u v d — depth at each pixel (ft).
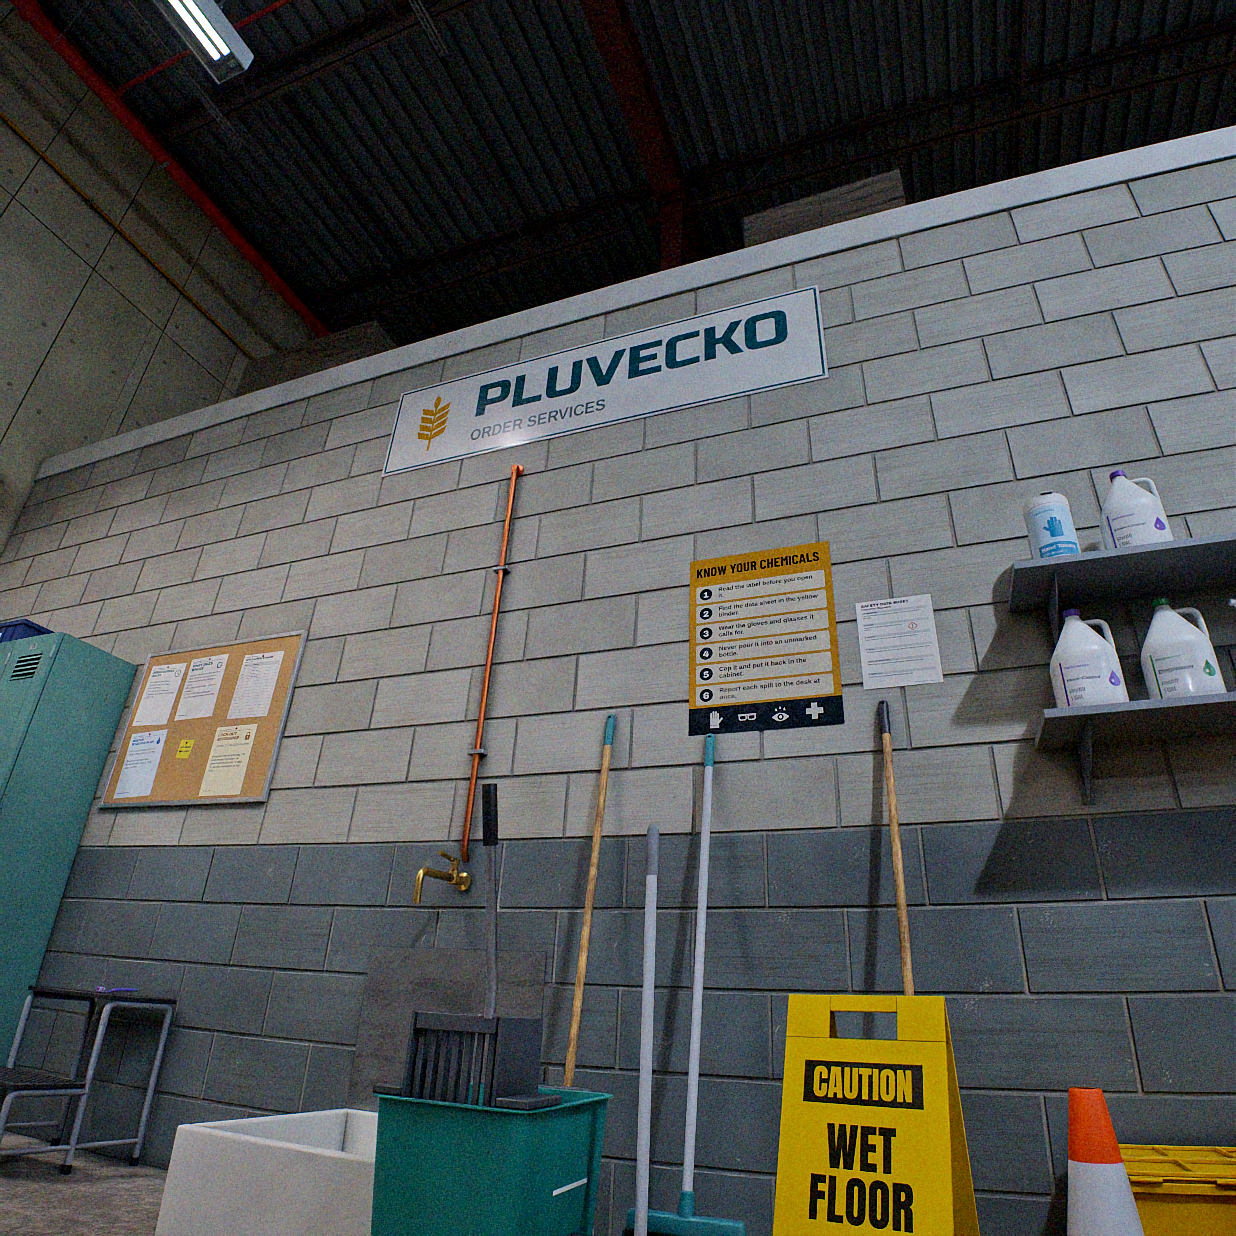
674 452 9.429
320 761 9.255
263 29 16.726
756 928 6.688
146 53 17.171
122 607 12.147
